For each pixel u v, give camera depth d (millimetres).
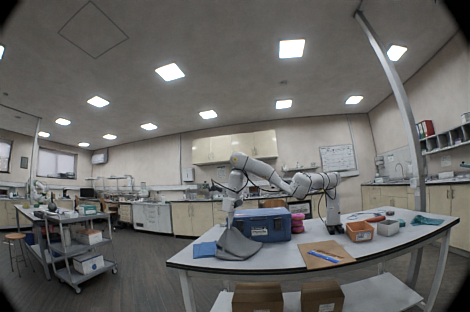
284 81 2346
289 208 3120
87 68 1496
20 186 2356
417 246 432
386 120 2712
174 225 3527
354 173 3316
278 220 855
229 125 4219
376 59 1570
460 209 682
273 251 729
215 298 1360
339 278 1353
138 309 1050
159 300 1255
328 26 1249
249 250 729
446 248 348
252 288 941
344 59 1723
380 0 734
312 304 733
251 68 2059
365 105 3039
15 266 775
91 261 1362
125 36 1241
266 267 575
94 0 723
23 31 534
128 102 2561
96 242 1518
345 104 3076
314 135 3716
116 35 1190
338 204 886
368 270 1291
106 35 1143
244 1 1064
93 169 5241
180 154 4409
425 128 1465
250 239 858
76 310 738
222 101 2961
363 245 564
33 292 618
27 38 637
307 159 3682
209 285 1619
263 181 3782
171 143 4526
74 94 1906
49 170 3583
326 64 1885
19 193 2313
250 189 3551
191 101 2860
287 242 825
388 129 2688
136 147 4815
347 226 731
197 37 1464
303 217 983
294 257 627
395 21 881
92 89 1942
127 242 2963
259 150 3639
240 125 4155
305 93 2721
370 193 2872
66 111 2300
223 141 3850
